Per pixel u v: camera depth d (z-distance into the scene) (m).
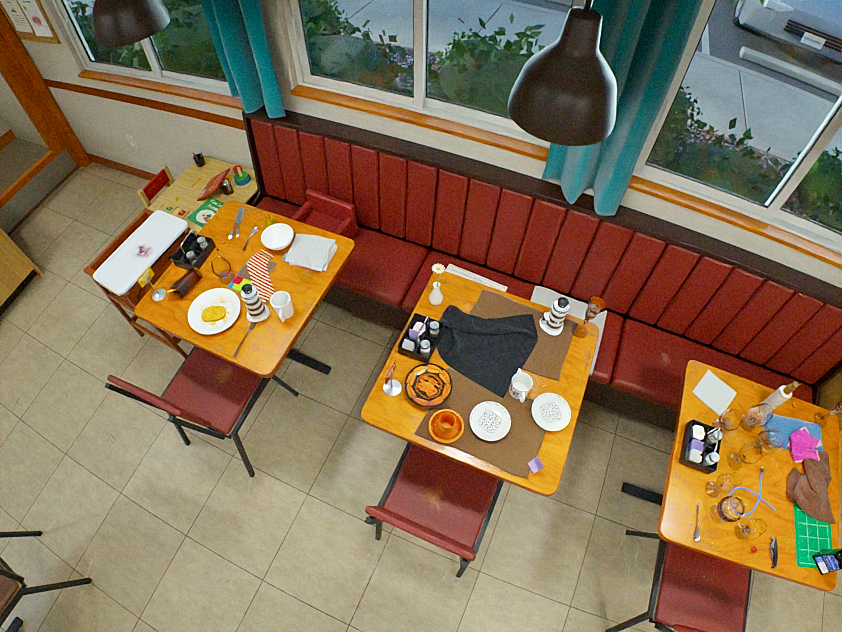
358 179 2.367
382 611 1.962
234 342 1.851
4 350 2.605
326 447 2.376
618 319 2.302
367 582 2.030
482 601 1.994
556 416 1.699
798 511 1.496
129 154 3.277
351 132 2.202
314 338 2.723
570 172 1.786
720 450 1.637
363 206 2.495
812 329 1.891
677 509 1.522
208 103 2.493
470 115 2.029
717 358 2.189
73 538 2.040
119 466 2.264
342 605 1.970
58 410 2.411
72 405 2.434
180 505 2.178
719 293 1.991
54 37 2.457
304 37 1.980
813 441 1.626
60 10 2.331
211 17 1.887
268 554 2.078
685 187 1.829
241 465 2.306
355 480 2.288
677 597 1.605
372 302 2.524
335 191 2.493
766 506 1.515
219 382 2.067
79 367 2.567
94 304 2.816
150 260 2.102
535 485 1.573
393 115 2.052
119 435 2.356
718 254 1.840
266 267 2.052
